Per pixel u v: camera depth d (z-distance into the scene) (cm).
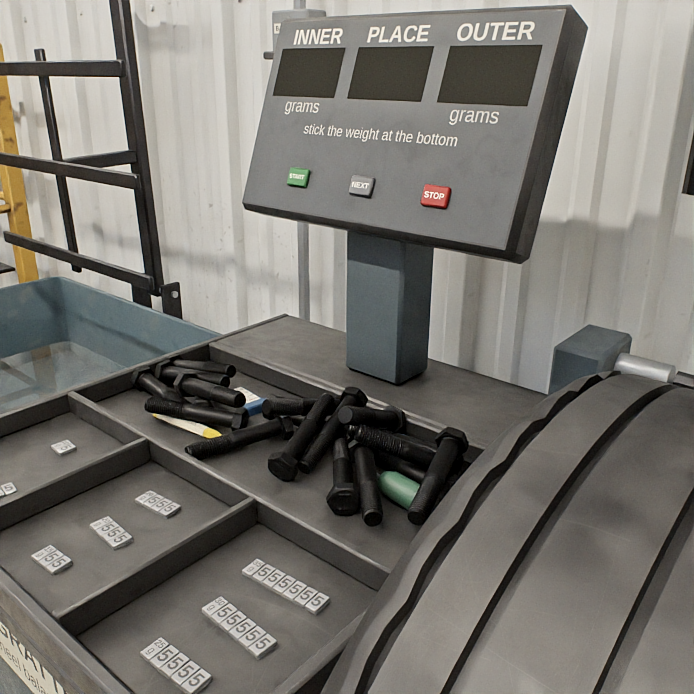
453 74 71.7
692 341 85.9
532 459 36.9
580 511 33.4
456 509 35.7
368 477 66.1
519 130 66.9
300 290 122.9
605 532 32.2
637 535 31.7
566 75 66.4
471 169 69.9
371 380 88.1
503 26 68.5
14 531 63.1
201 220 142.9
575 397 44.3
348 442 76.2
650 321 88.6
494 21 69.2
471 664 30.2
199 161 138.0
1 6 172.2
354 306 87.1
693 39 75.9
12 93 180.1
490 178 68.5
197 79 131.6
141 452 73.3
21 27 168.5
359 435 68.5
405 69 75.4
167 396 85.5
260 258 134.3
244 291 140.5
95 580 57.1
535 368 102.4
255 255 136.0
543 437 38.3
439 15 73.2
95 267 126.0
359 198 78.3
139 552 60.6
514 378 104.9
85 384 86.2
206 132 134.9
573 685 27.6
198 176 139.5
